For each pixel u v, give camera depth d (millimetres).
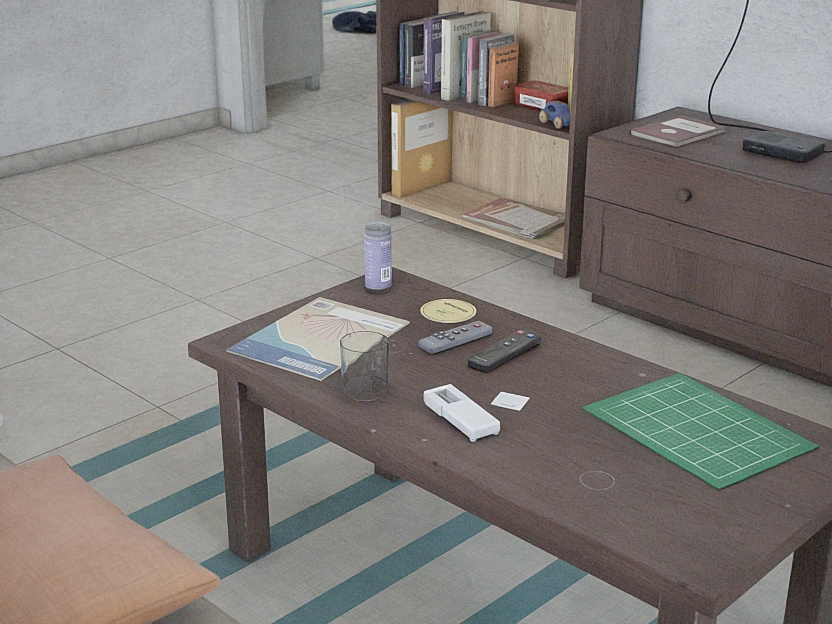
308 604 2340
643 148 3278
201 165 4765
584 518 1794
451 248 3992
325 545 2512
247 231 4127
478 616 2309
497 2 3984
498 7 3987
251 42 5018
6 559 1561
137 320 3494
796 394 3105
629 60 3667
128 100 4918
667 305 3344
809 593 2049
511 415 2067
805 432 2018
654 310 3380
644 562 1698
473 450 1965
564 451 1963
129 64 4875
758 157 3196
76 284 3724
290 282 3740
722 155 3211
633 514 1803
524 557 2476
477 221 3983
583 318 3511
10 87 4550
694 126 3393
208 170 4710
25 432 2929
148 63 4935
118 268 3837
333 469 2773
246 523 2423
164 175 4655
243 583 2398
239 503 2415
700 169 3150
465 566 2449
